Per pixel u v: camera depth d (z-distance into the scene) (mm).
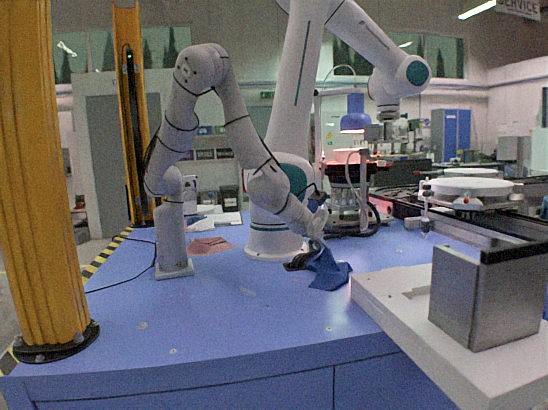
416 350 540
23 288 586
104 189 4527
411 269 816
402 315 601
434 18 7271
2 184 549
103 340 659
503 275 451
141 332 691
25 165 552
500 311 463
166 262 996
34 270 585
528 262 458
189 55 640
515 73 6945
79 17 5909
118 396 589
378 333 654
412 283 735
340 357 661
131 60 1596
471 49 7588
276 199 763
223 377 618
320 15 900
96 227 4591
